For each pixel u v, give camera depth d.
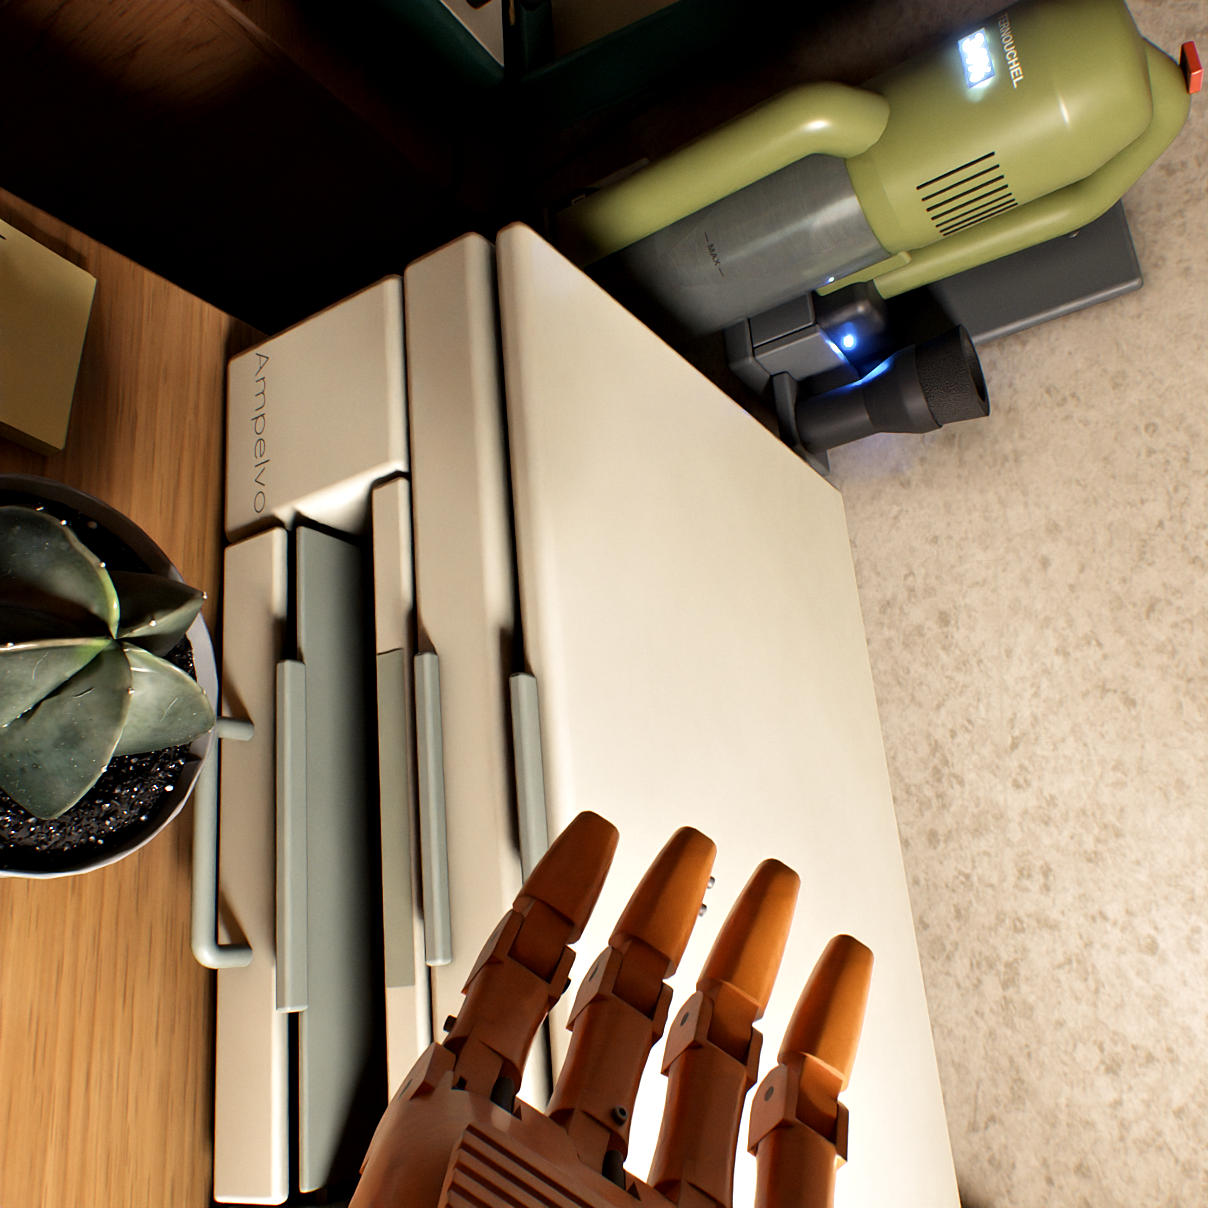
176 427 0.445
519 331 0.381
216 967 0.369
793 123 0.554
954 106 0.543
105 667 0.258
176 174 0.828
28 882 0.350
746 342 0.699
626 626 0.387
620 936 0.207
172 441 0.441
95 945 0.364
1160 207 0.660
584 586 0.368
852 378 0.725
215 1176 0.367
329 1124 0.360
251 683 0.409
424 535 0.380
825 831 0.504
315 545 0.417
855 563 0.715
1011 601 0.655
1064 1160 0.575
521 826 0.325
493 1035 0.170
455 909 0.340
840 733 0.553
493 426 0.380
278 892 0.366
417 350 0.402
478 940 0.332
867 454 0.728
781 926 0.220
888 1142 0.481
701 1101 0.185
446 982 0.336
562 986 0.187
